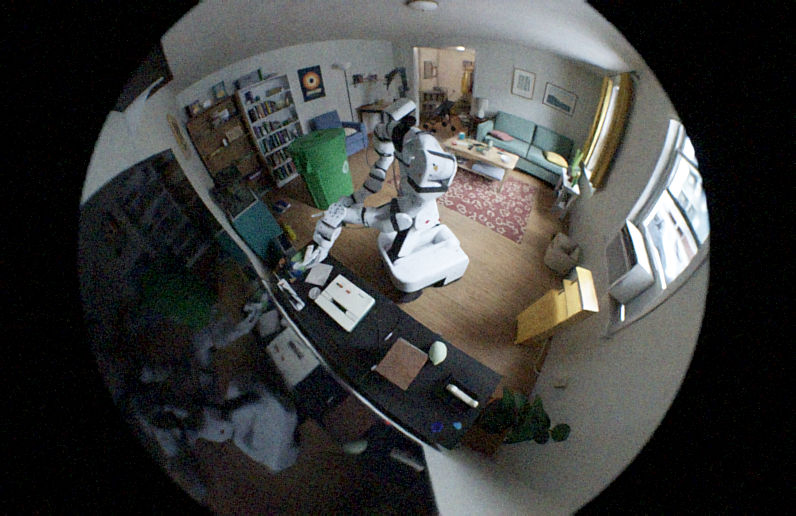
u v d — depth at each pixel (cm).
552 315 80.3
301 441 10.0
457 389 58.9
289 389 17.5
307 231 204.2
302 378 23.5
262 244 154.0
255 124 197.9
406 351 60.5
